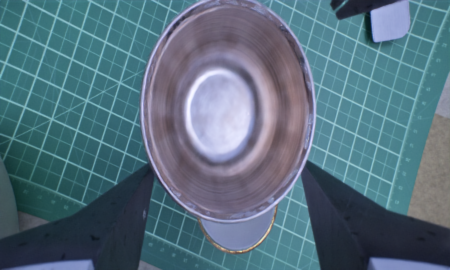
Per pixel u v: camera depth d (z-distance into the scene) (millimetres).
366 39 305
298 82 121
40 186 273
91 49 281
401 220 87
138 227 111
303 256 290
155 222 280
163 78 141
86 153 277
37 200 272
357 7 91
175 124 160
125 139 280
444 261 75
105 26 283
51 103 276
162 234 280
